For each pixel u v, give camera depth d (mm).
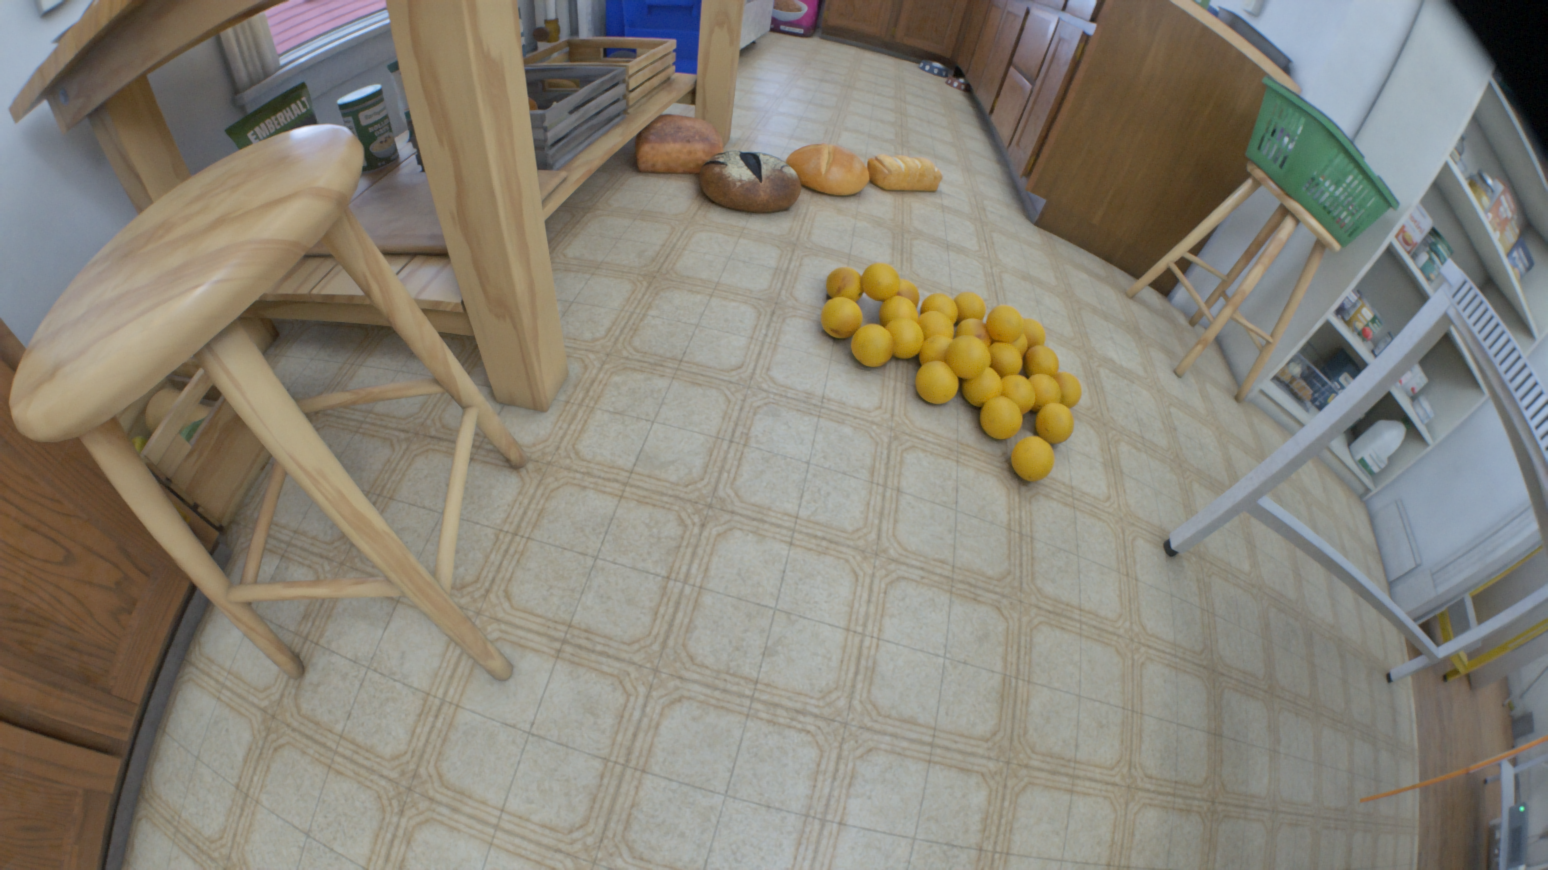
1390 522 816
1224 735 619
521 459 724
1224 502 606
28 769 263
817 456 773
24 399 143
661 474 746
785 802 582
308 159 220
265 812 525
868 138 1350
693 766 594
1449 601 548
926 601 690
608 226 1004
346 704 593
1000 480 782
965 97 1867
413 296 612
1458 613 571
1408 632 505
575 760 590
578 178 756
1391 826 499
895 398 833
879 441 793
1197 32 429
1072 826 570
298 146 236
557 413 782
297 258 215
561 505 719
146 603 445
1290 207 492
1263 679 662
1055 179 1047
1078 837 563
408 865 524
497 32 307
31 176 237
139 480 281
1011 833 568
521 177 471
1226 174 719
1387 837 489
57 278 406
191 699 569
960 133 1523
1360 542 863
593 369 822
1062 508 770
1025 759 607
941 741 615
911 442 797
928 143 1403
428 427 766
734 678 638
